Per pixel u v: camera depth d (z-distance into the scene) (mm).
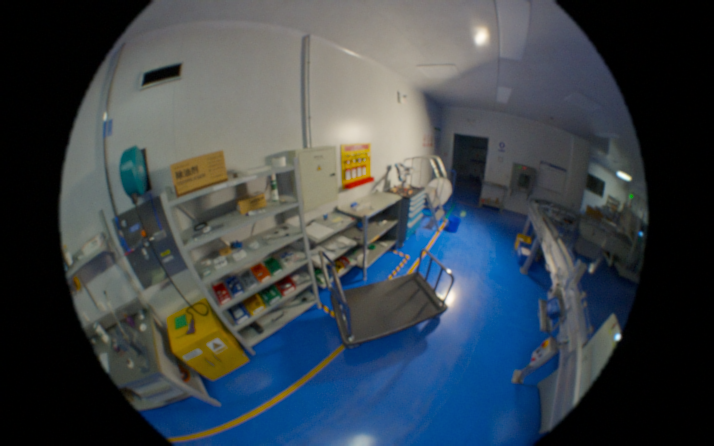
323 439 574
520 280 1925
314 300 1865
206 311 1027
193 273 824
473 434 368
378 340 1538
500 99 2513
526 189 3726
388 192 2840
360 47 1557
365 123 2273
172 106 653
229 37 708
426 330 1583
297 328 1659
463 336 1414
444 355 1266
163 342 621
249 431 480
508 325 1343
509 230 3328
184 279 994
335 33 1209
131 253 583
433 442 443
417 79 2630
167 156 754
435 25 894
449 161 5391
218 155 868
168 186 795
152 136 607
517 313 1440
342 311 1384
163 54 359
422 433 564
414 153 3758
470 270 2360
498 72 1421
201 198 1050
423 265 2591
